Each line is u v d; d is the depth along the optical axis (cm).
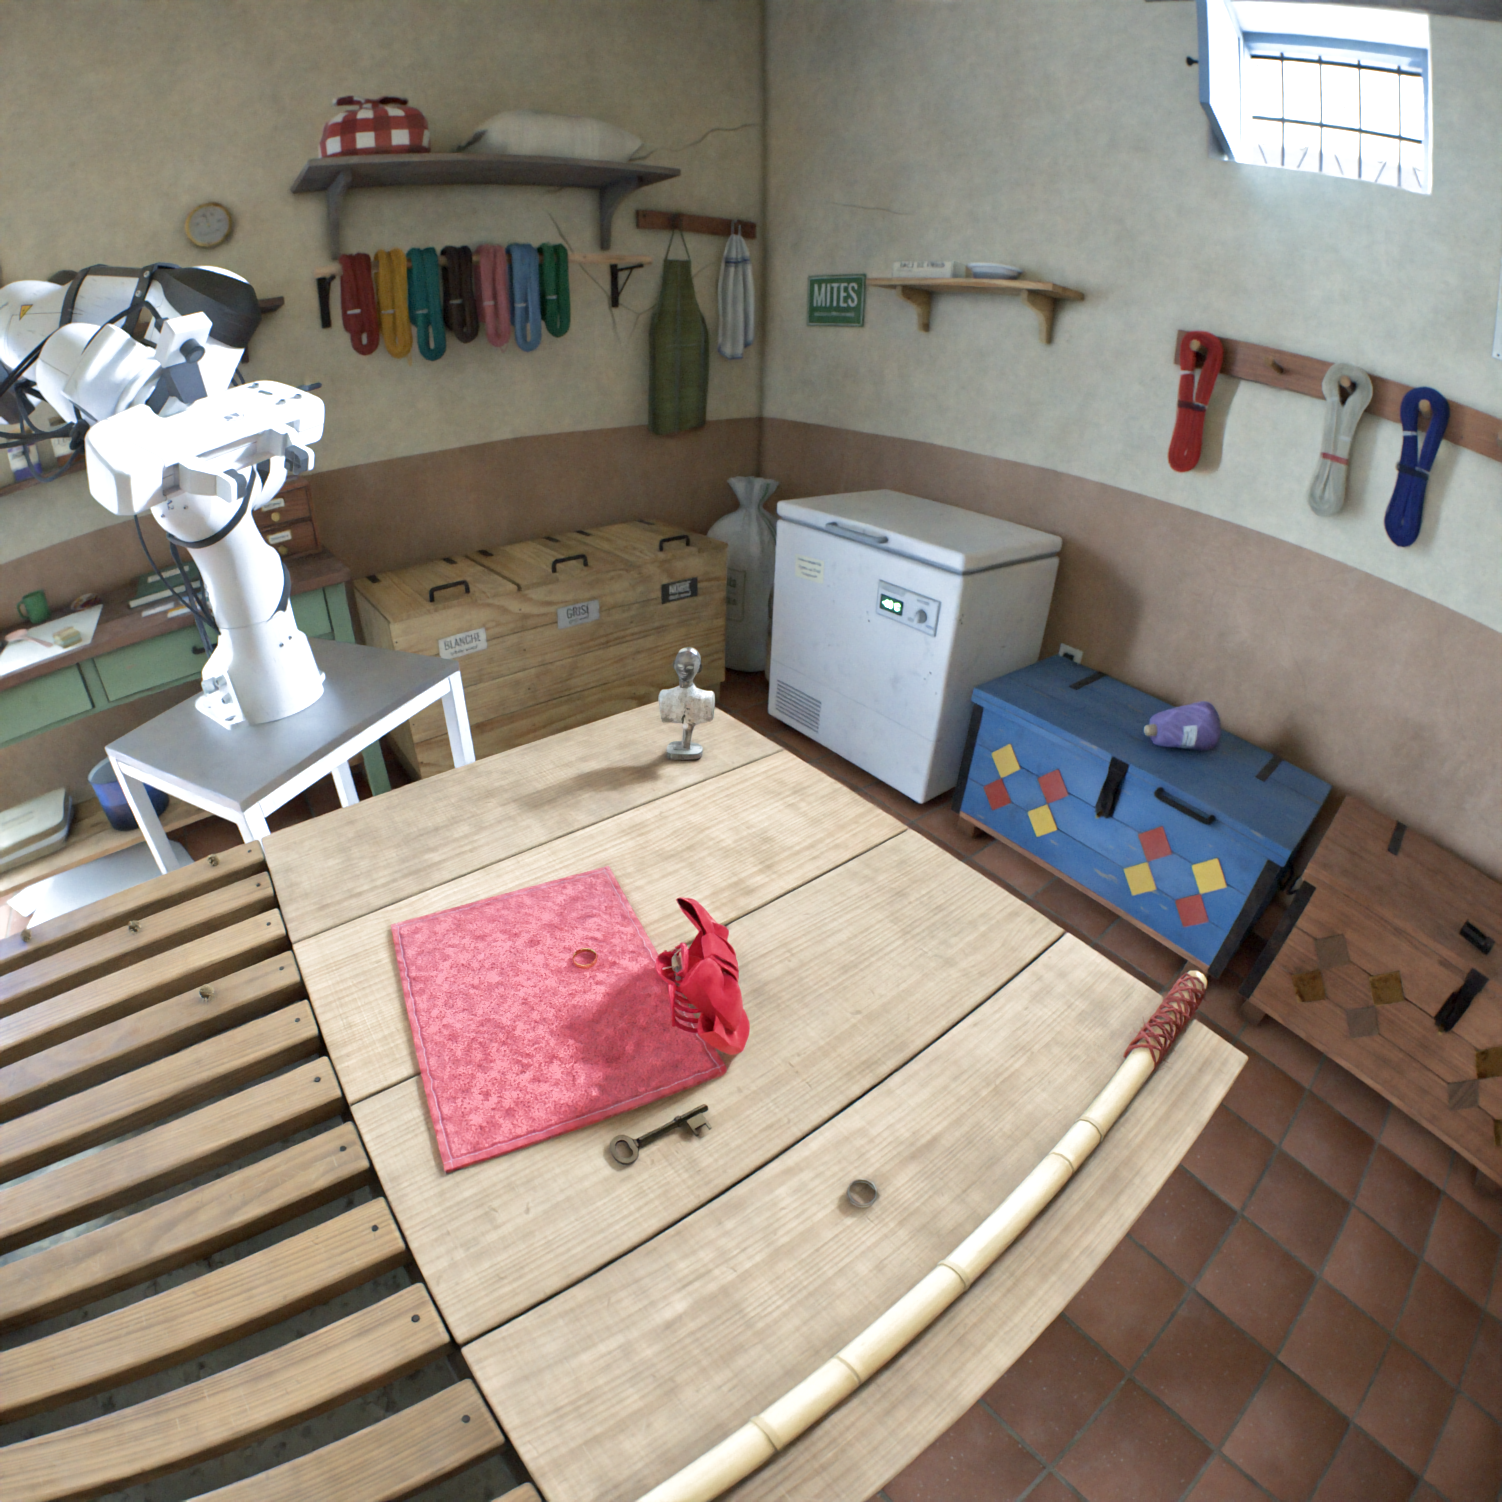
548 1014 58.7
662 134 207.2
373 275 178.7
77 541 174.5
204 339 42.3
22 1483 23.6
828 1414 34.0
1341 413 120.3
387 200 176.0
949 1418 33.0
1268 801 145.4
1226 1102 132.6
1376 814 140.5
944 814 223.6
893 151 190.1
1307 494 136.1
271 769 85.3
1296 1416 76.4
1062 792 178.3
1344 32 72.8
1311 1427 73.8
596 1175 47.3
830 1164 47.7
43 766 196.1
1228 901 146.7
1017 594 198.5
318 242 172.3
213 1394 32.4
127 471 38.5
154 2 97.9
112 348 38.6
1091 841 175.7
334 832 80.0
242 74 128.3
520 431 243.3
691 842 78.1
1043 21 126.4
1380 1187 107.7
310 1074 53.3
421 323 187.8
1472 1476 51.7
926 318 211.7
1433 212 79.8
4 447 43.5
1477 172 64.5
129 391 42.4
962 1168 46.8
